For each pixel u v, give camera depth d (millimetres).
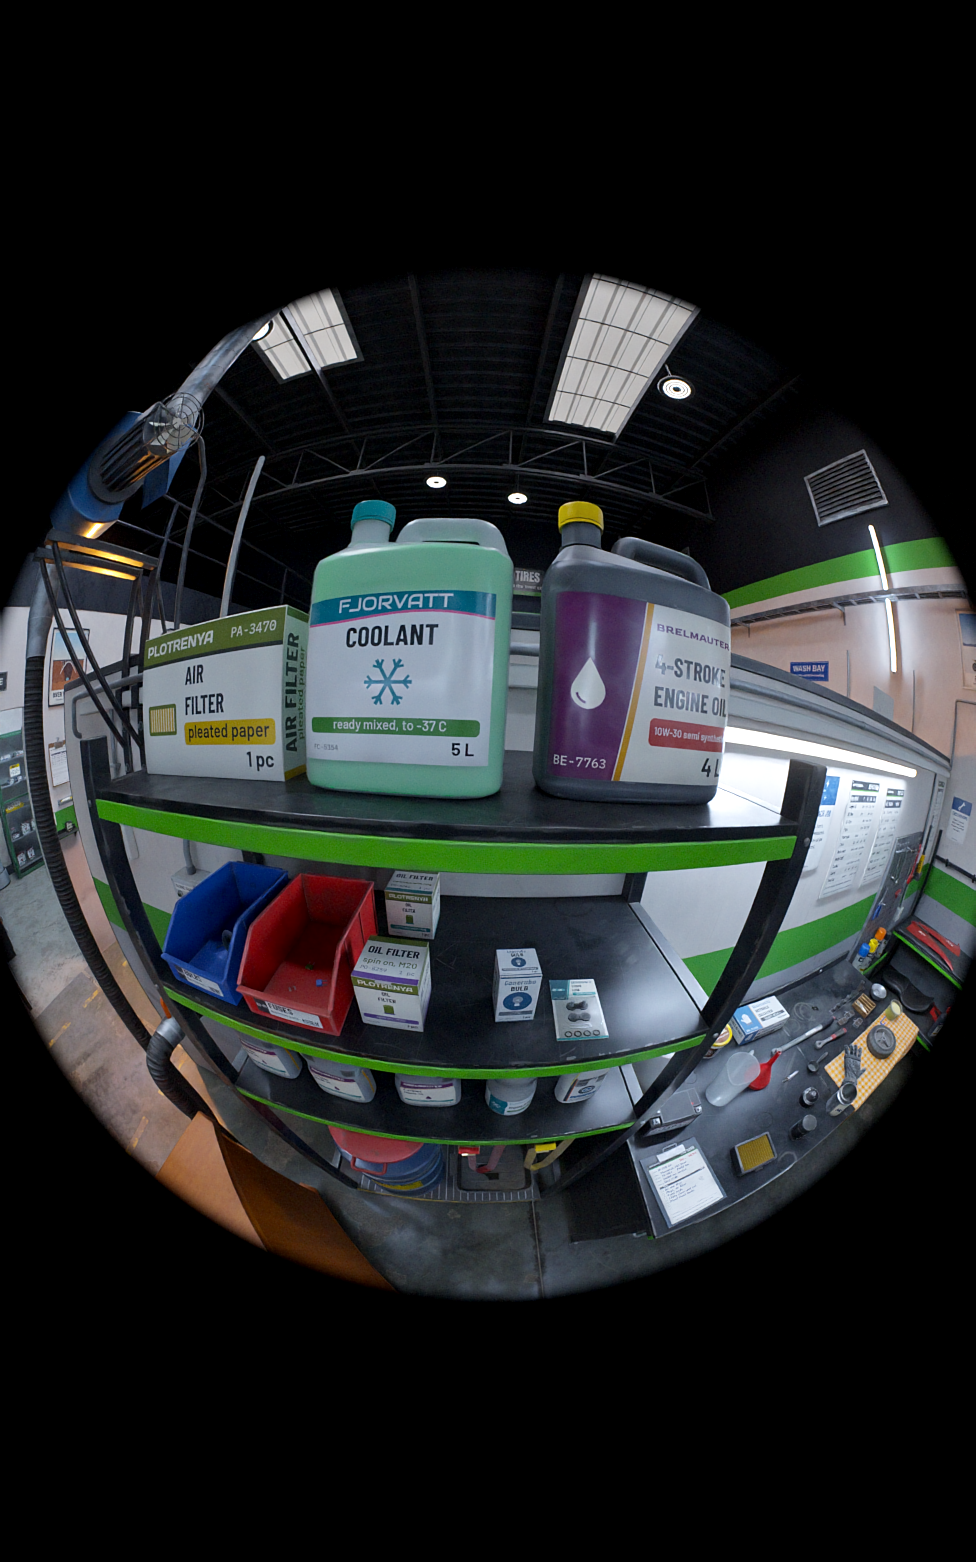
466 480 4468
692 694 265
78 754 541
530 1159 530
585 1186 539
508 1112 407
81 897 1133
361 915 432
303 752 340
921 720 944
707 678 262
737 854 237
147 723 277
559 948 503
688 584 242
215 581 5551
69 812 1114
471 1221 518
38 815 283
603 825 233
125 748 543
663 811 271
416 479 4365
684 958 732
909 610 823
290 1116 887
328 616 243
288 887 442
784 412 954
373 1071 485
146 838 614
